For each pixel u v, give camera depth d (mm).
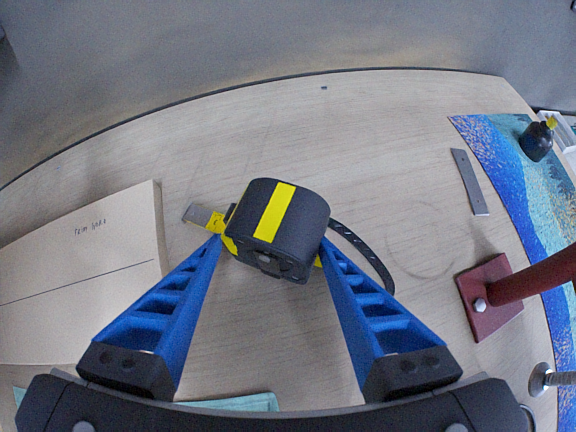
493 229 196
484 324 155
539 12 174
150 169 233
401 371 58
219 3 184
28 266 169
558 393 110
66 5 114
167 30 192
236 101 270
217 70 256
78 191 226
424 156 232
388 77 291
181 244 198
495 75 328
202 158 235
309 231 135
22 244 179
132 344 75
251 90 278
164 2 164
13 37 99
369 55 280
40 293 158
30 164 247
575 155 382
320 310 175
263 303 178
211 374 156
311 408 145
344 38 252
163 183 225
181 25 193
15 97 157
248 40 232
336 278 112
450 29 244
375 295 95
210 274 125
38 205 222
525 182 217
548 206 203
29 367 139
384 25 239
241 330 170
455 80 299
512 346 148
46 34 126
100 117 249
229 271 189
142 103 259
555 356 131
